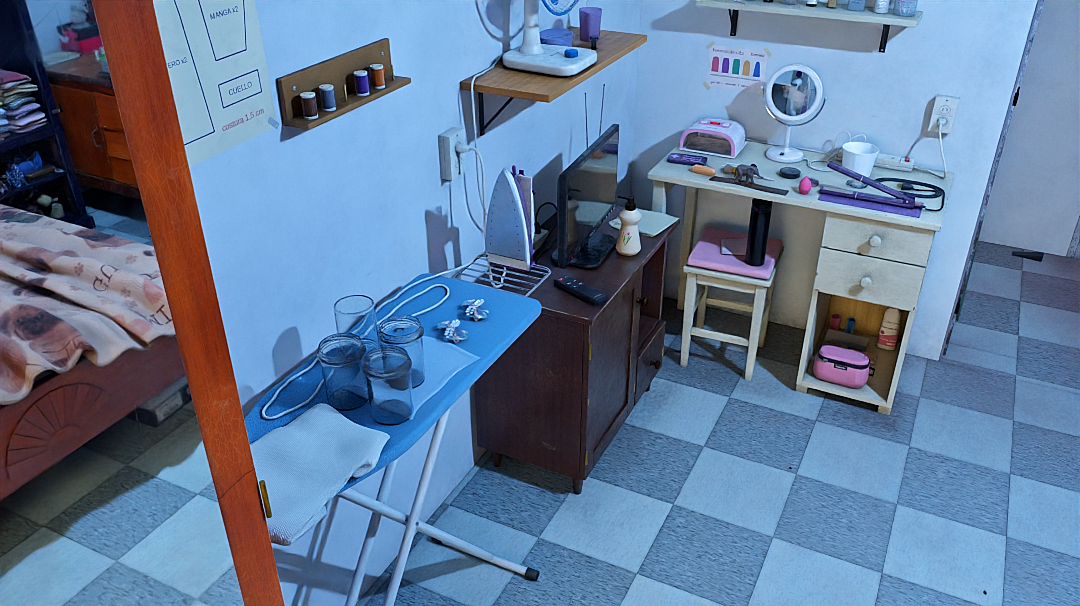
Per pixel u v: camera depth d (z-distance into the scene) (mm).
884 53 2886
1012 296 3709
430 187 2172
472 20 2171
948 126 2869
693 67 3194
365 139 1891
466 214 2367
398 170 2030
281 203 1698
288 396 1672
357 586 1919
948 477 2735
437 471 2561
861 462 2795
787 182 2865
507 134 2475
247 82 1546
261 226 1662
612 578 2384
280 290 1753
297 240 1765
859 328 3345
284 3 1584
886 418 2990
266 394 1679
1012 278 3845
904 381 3177
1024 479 2727
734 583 2370
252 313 1695
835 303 3342
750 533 2529
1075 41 3628
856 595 2335
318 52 1695
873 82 2942
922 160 2987
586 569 2412
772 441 2885
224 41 1478
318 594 2134
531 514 2594
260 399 1667
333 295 1915
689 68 3203
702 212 3445
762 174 2924
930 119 2916
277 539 1339
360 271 1985
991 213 4085
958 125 2886
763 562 2435
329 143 1786
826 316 3356
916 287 2720
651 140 3401
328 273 1881
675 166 2985
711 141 3171
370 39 1829
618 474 2745
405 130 2019
